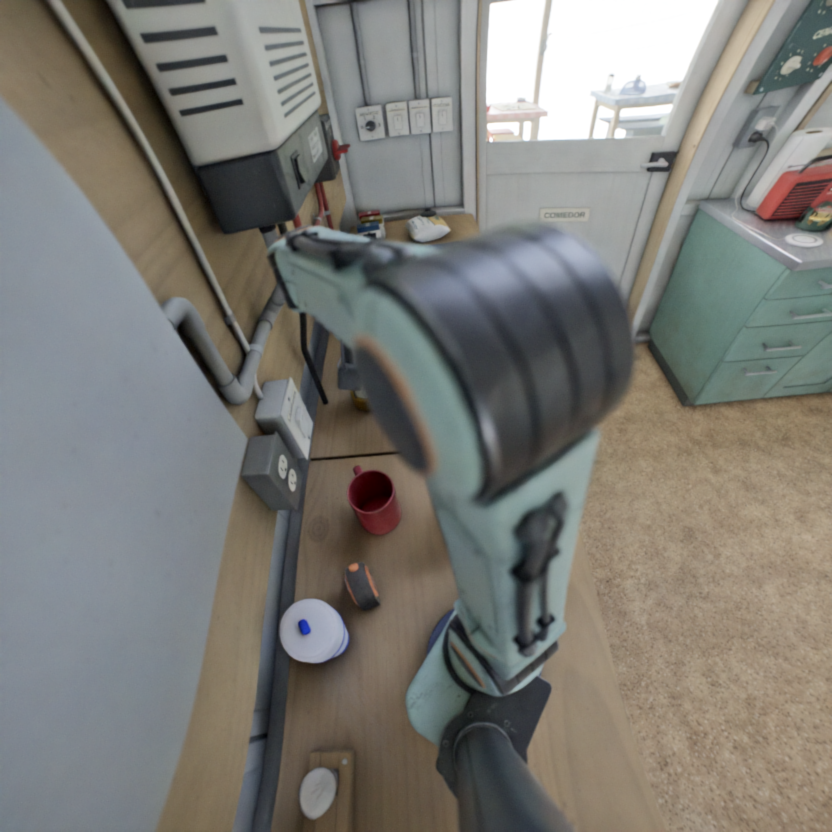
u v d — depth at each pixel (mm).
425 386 77
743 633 1176
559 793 417
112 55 289
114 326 161
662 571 1352
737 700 1068
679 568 1348
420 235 1314
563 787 420
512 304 77
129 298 172
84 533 136
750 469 1569
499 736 278
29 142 128
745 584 1273
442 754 321
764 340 1385
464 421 76
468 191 1472
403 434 92
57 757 120
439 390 75
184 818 290
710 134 1276
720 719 1044
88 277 146
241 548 459
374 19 1039
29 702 113
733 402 1822
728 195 1499
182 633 185
